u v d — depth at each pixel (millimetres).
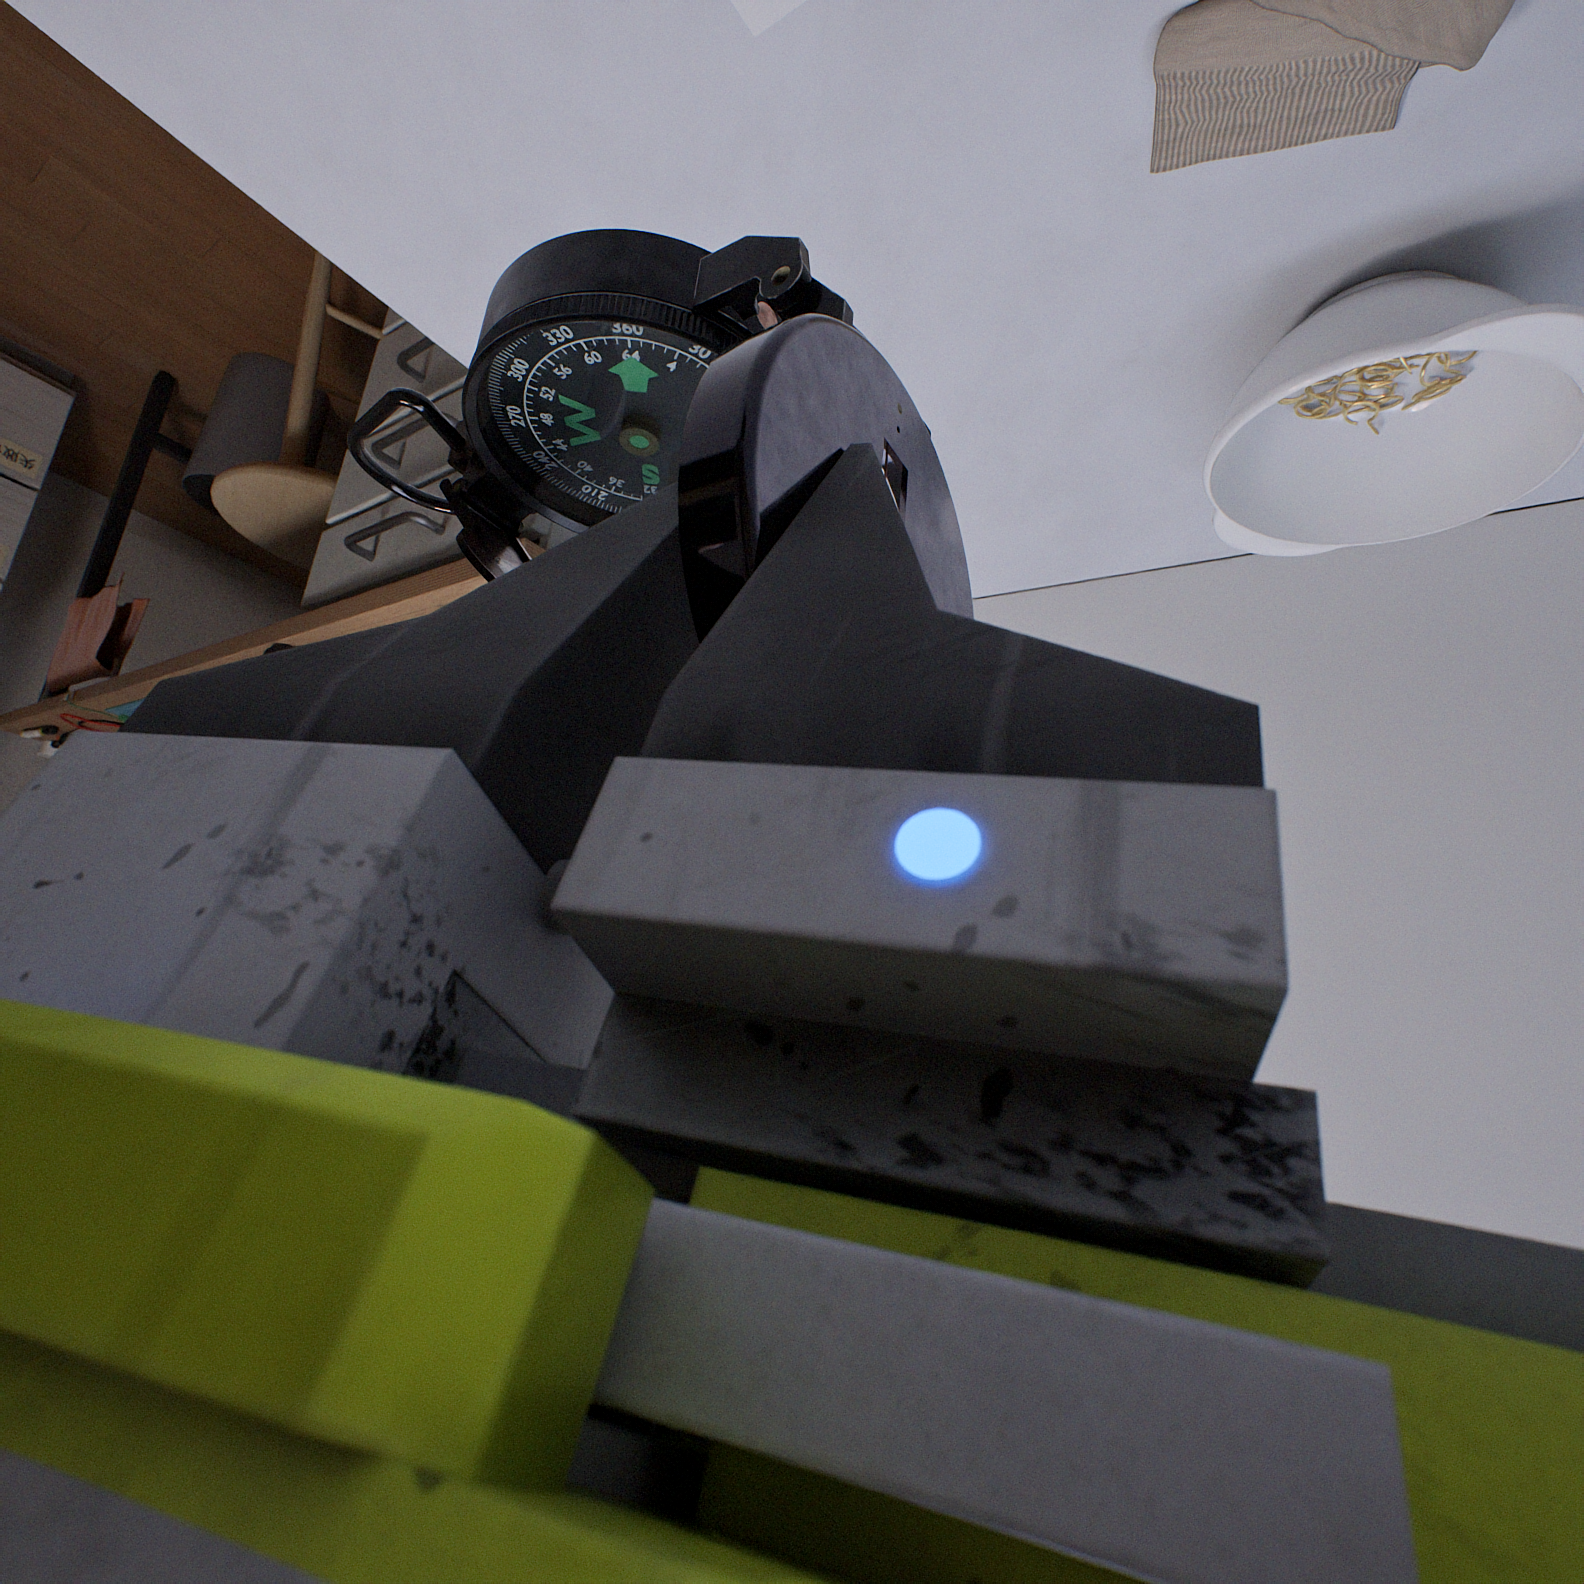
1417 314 350
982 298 435
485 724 68
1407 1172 465
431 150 405
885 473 118
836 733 60
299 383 1297
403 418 982
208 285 1575
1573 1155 433
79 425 2078
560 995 78
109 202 1438
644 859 54
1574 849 464
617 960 57
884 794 53
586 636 79
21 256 1587
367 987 57
